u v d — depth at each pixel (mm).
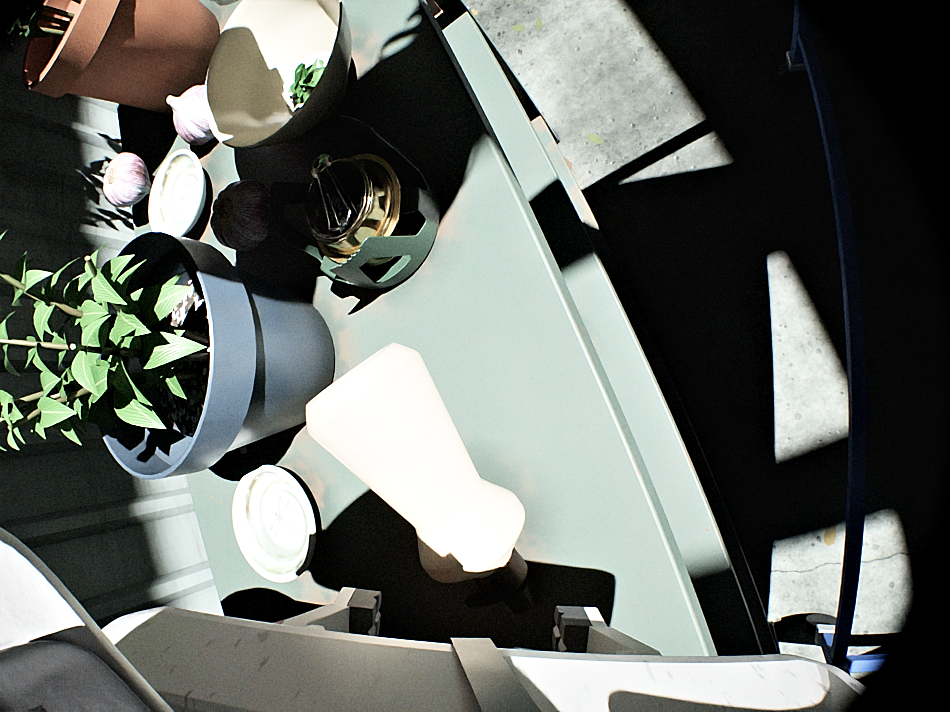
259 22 359
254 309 288
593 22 1052
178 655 108
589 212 937
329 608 156
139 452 324
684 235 966
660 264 993
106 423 261
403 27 335
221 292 261
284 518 387
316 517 379
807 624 796
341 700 98
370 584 351
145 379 280
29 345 264
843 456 812
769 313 883
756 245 893
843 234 661
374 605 161
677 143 967
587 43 1062
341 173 296
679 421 852
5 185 490
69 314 251
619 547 258
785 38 834
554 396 278
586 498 269
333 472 370
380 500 346
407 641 124
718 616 511
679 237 971
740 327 912
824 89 658
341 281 334
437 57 320
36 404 246
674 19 955
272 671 106
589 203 1071
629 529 256
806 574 839
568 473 274
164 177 474
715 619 512
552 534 279
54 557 406
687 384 966
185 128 428
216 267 270
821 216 827
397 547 338
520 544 289
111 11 343
